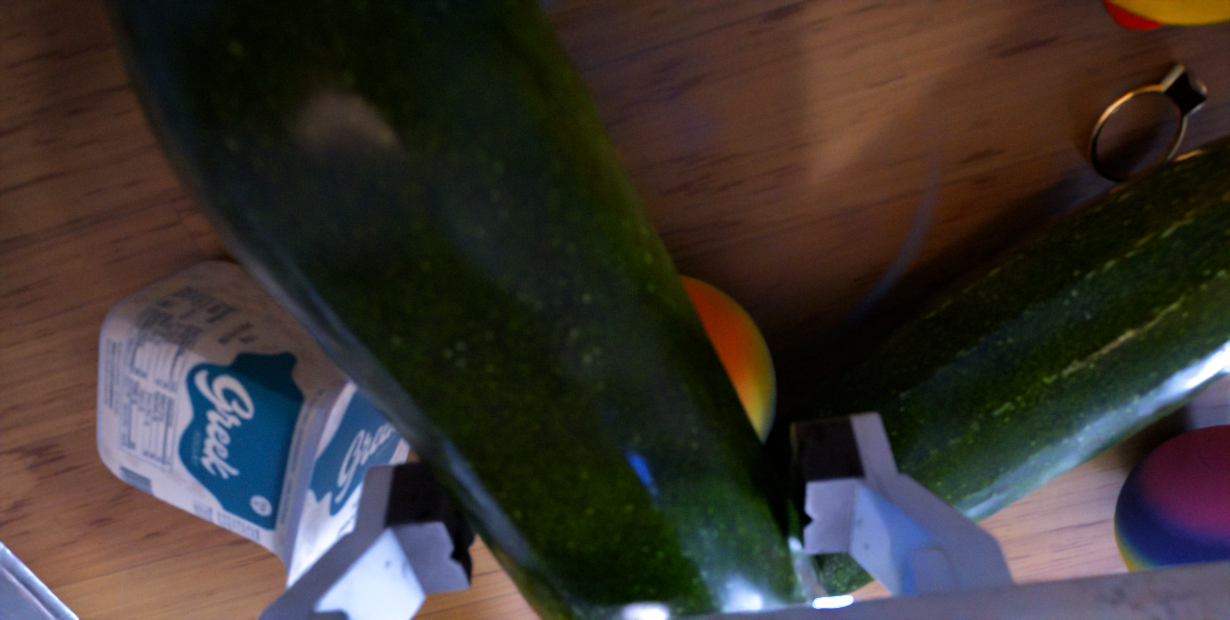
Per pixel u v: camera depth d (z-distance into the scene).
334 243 0.096
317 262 0.098
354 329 0.105
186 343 0.170
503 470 0.123
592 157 0.107
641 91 0.182
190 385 0.172
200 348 0.170
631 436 0.123
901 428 0.191
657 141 0.189
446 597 0.271
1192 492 0.220
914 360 0.191
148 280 0.201
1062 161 0.197
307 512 0.176
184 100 0.088
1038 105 0.189
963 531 0.132
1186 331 0.172
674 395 0.126
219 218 0.100
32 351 0.211
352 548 0.140
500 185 0.097
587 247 0.108
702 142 0.190
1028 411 0.183
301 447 0.175
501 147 0.096
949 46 0.181
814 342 0.223
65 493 0.238
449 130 0.092
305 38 0.084
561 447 0.120
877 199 0.200
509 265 0.102
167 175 0.187
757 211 0.200
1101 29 0.180
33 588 0.255
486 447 0.119
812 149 0.192
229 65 0.085
